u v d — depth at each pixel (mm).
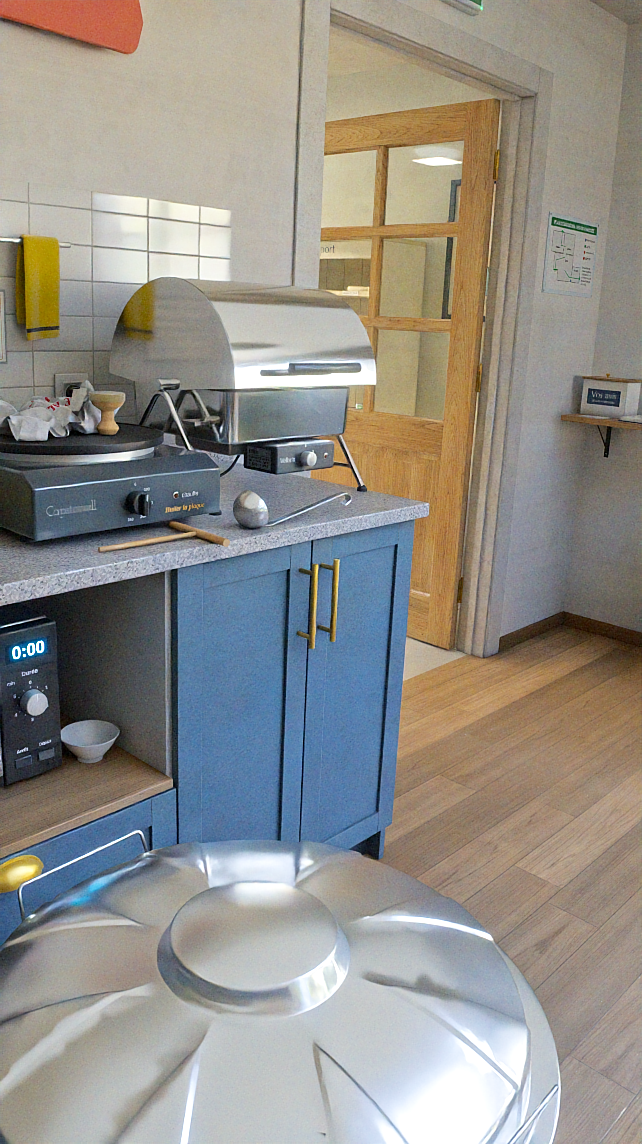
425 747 2791
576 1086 1536
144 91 1942
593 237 3480
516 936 1931
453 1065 676
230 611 1620
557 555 3846
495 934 1935
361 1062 661
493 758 2738
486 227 3178
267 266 2315
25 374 1886
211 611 1586
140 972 737
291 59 2217
